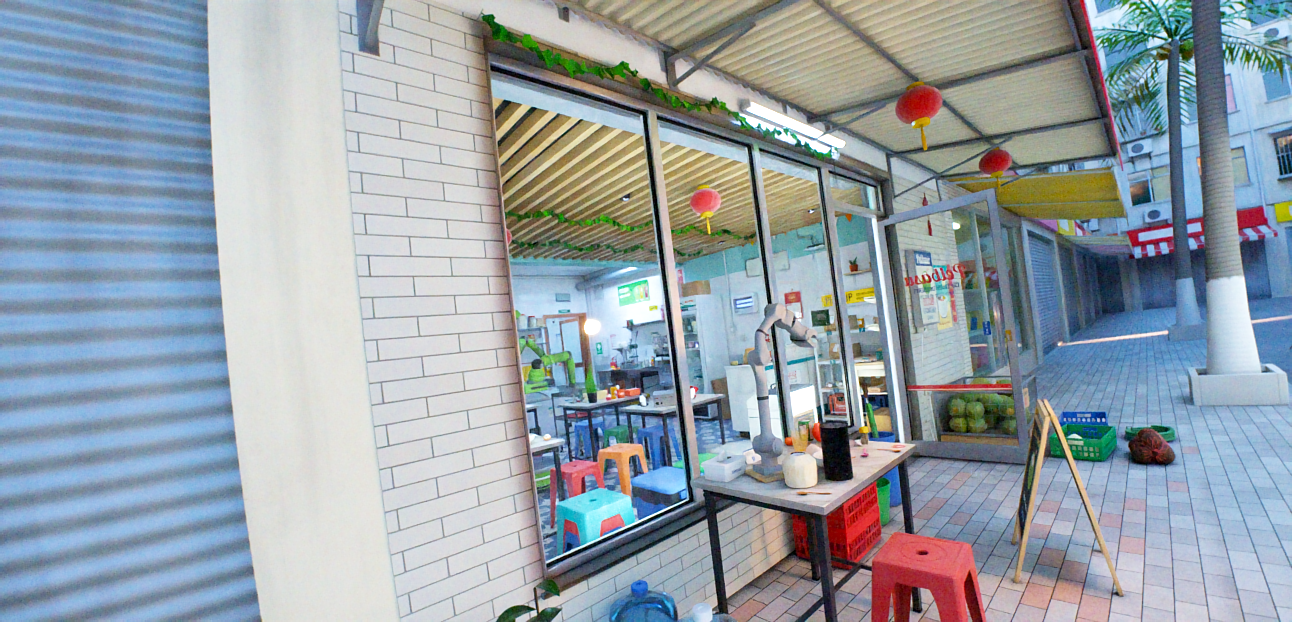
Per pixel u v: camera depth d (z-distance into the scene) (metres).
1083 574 2.004
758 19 1.948
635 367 8.662
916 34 2.126
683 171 3.603
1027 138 3.676
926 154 4.250
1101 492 2.796
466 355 1.542
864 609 2.016
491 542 1.530
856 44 2.250
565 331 10.929
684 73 2.279
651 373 8.425
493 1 1.739
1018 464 3.510
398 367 1.400
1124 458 3.281
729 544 2.298
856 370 4.628
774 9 1.881
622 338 9.550
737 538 2.347
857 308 5.835
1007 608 1.867
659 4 1.934
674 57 2.320
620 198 4.069
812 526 2.317
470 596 1.465
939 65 2.438
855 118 3.035
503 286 1.654
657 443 4.464
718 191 4.324
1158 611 1.676
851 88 2.791
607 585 1.809
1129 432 3.633
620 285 9.468
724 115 2.624
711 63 2.498
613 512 2.204
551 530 3.406
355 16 1.407
